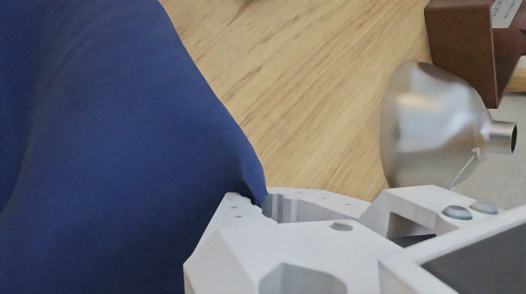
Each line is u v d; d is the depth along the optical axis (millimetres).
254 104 266
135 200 121
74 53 115
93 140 109
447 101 401
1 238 110
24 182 109
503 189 605
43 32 128
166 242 138
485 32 429
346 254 72
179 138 116
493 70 460
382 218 101
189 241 144
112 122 110
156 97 111
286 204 128
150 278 150
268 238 74
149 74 111
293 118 301
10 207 112
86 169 111
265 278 62
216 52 231
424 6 437
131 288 148
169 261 148
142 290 154
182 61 115
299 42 288
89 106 109
